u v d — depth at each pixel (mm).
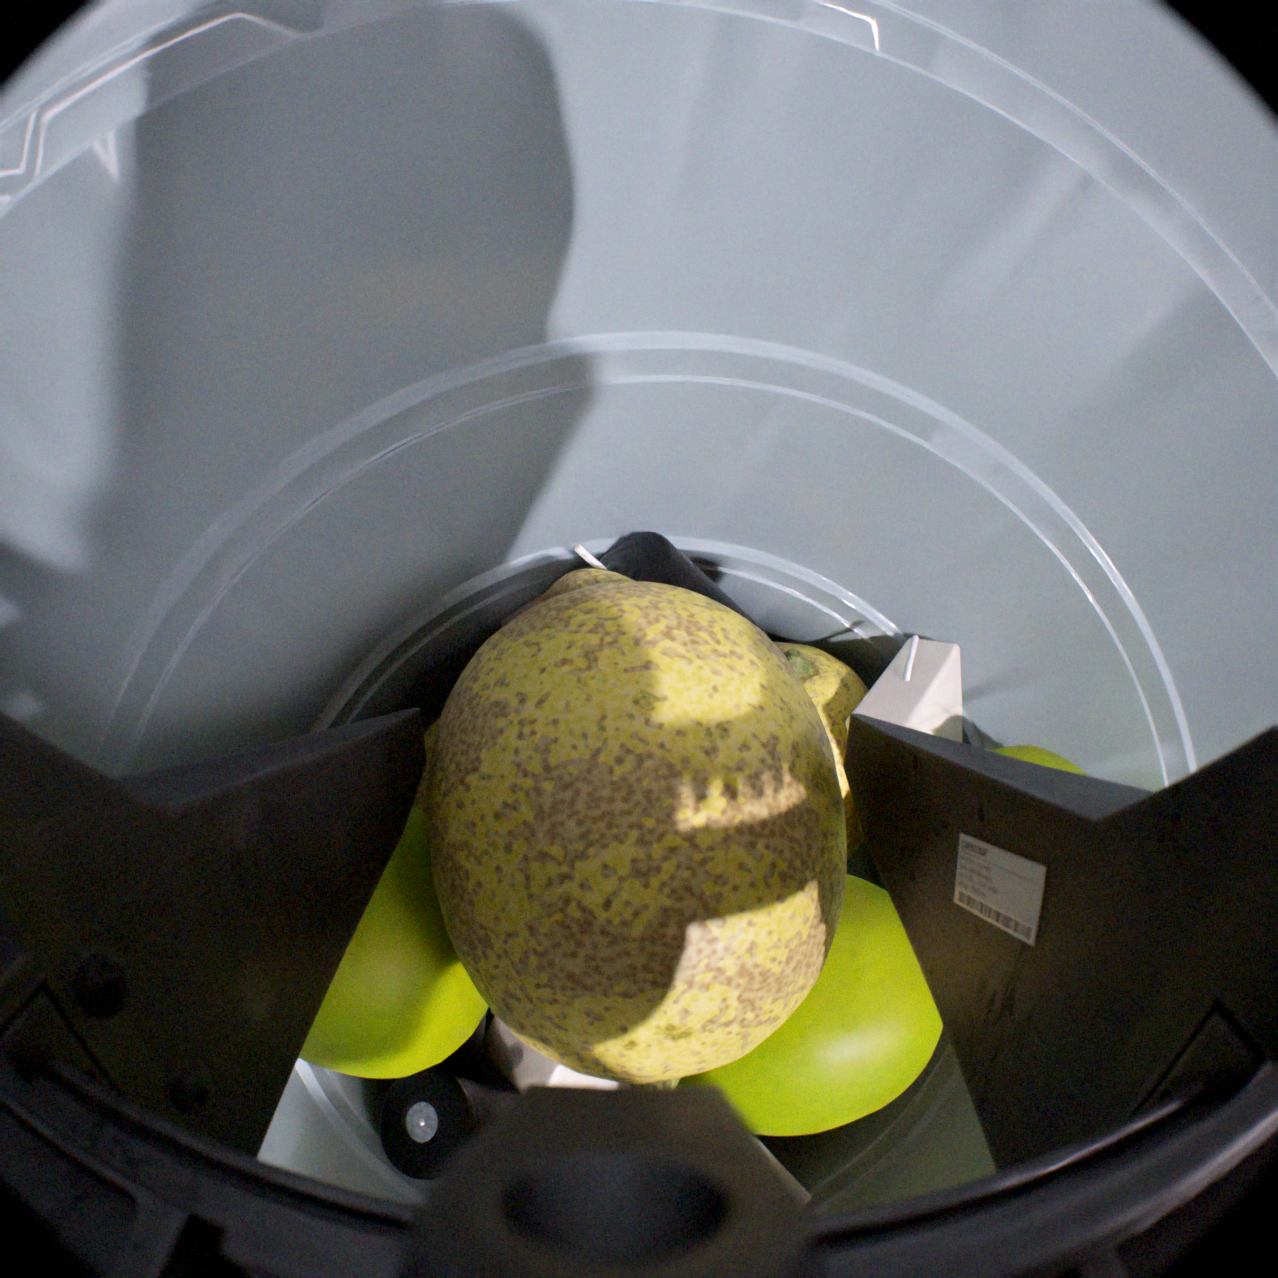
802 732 93
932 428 123
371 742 81
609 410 124
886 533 159
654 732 82
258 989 54
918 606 175
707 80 60
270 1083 52
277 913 59
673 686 86
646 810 77
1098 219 65
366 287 75
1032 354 98
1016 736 169
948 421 120
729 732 84
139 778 51
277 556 100
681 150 72
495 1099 136
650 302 103
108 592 71
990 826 59
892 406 122
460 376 102
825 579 189
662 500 164
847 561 177
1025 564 136
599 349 108
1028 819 53
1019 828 54
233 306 61
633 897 73
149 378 58
